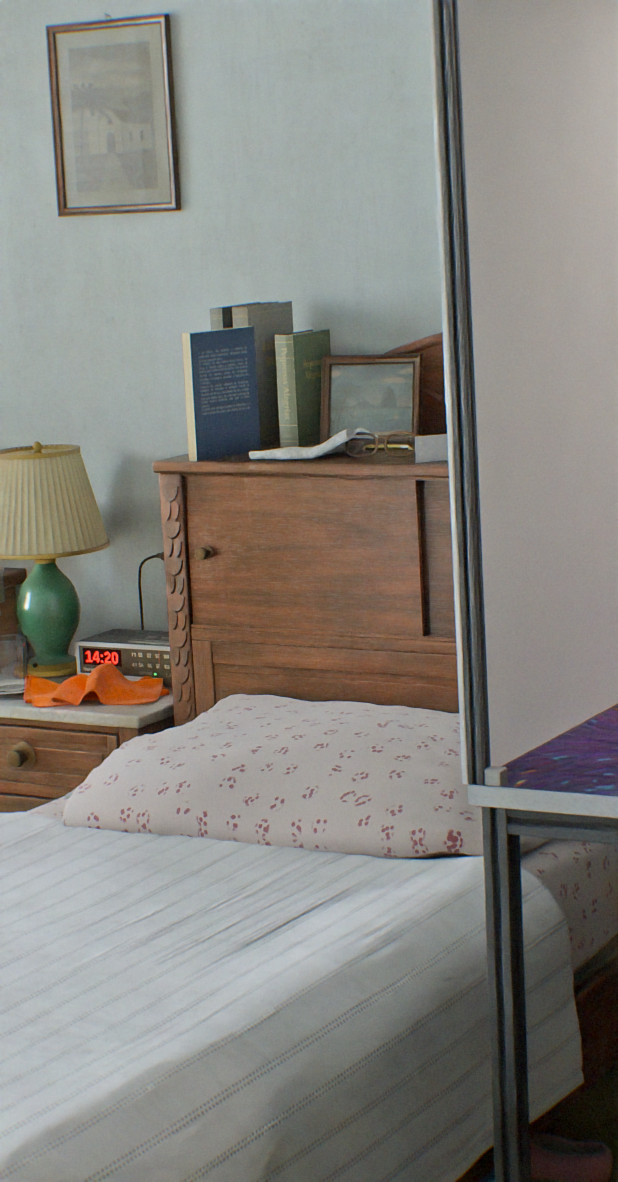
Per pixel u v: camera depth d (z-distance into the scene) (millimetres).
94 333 4607
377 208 4262
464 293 2575
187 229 4464
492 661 2711
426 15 4151
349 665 4016
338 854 3414
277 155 4344
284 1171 2651
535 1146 3627
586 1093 3978
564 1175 3592
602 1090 3986
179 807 3543
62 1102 2507
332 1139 2738
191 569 4148
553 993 3220
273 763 3579
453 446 2609
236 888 3274
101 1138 2441
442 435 3906
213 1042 2673
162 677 4387
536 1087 3179
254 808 3500
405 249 4248
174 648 4181
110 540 4668
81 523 4466
